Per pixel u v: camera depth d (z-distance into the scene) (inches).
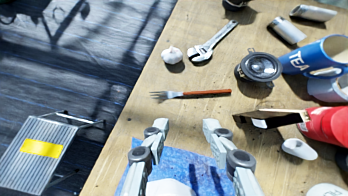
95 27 48.91
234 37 12.75
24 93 42.65
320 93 11.03
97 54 46.80
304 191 10.28
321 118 9.63
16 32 46.74
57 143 29.70
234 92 11.61
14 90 42.67
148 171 2.61
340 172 10.73
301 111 8.06
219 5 13.42
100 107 43.14
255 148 10.73
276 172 10.45
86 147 40.48
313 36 13.30
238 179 2.00
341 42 9.45
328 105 11.86
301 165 10.66
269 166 10.51
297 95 11.89
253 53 10.32
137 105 10.90
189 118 10.93
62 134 30.14
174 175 9.91
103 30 48.82
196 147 10.49
